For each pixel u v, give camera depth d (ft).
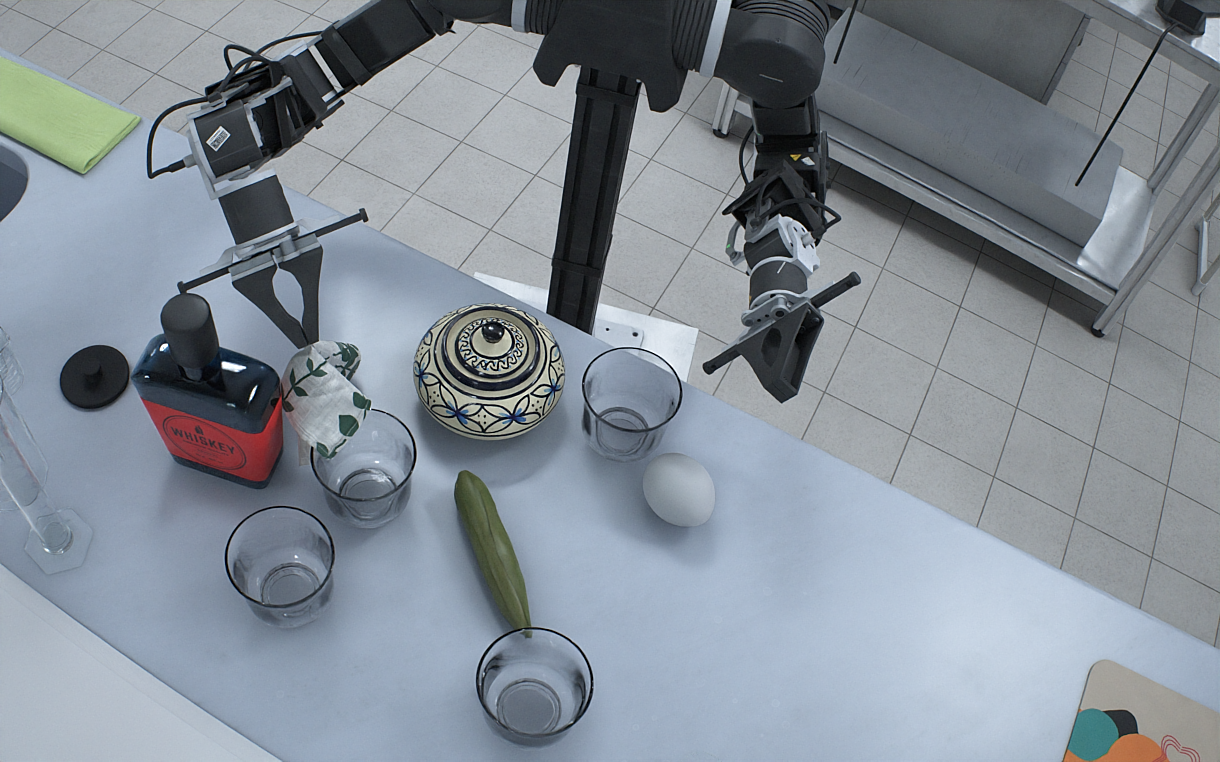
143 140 4.167
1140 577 6.966
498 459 3.567
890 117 8.116
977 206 8.061
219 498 3.354
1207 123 10.050
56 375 3.516
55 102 4.205
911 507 3.655
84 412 3.453
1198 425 7.788
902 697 3.263
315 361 3.159
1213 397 7.971
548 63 3.565
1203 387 8.015
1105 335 8.168
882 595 3.456
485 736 3.049
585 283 4.612
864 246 8.330
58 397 3.470
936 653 3.359
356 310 3.826
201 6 9.039
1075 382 7.856
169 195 4.020
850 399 7.500
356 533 3.354
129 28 8.792
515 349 3.471
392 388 3.666
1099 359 8.018
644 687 3.193
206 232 3.940
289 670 3.077
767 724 3.169
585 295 4.675
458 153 8.343
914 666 3.326
